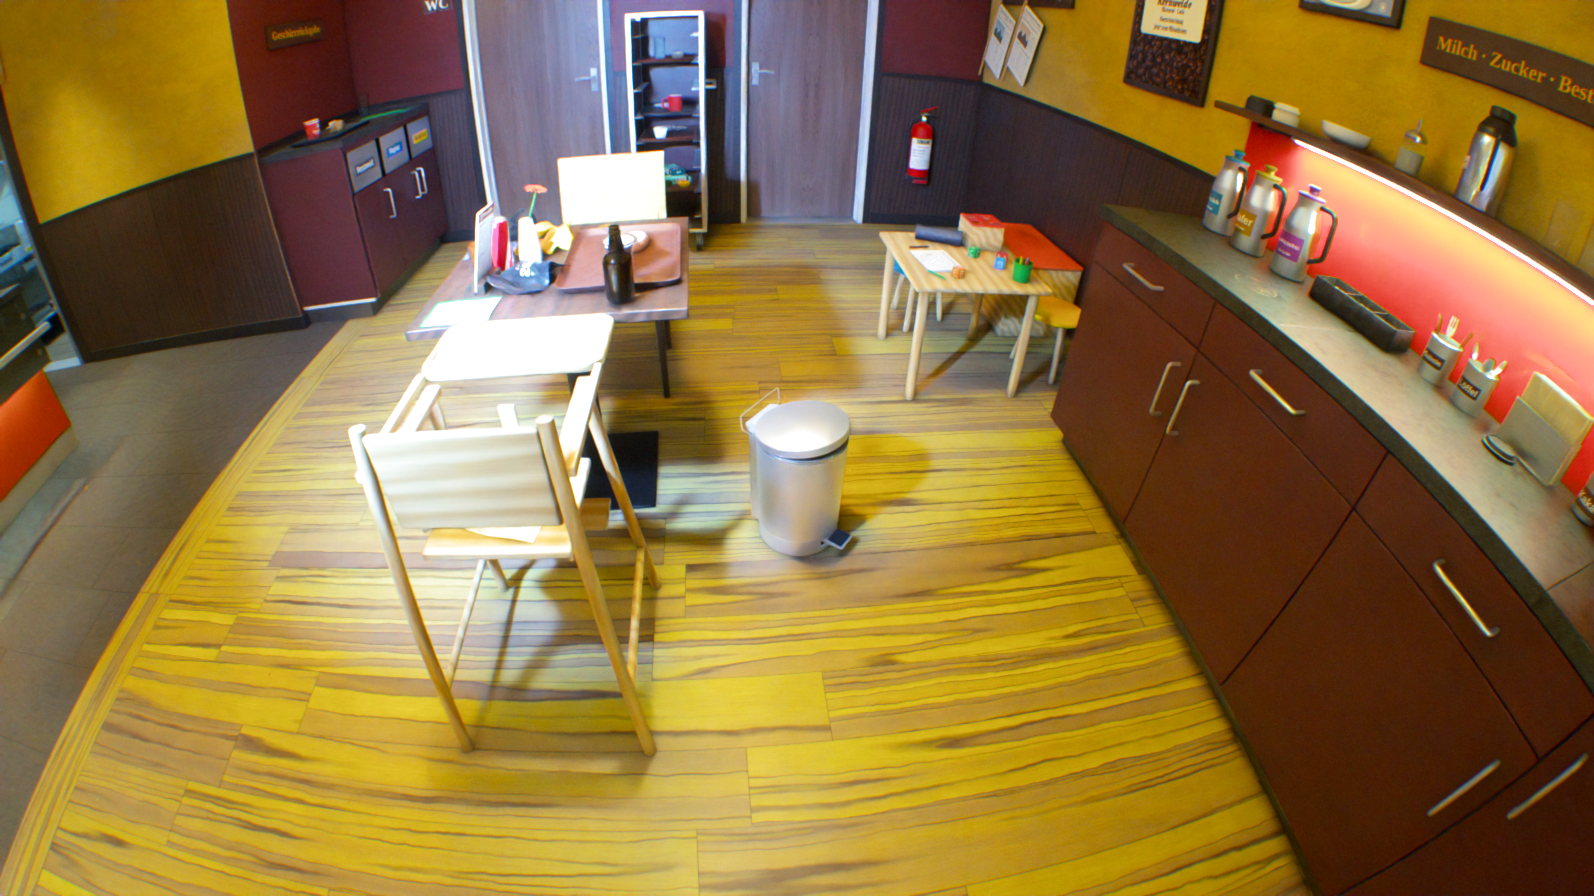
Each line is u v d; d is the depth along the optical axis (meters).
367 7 2.891
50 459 1.855
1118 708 1.432
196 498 1.855
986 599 1.726
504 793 1.217
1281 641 1.133
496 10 3.175
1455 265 0.988
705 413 2.394
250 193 2.449
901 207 4.227
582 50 3.432
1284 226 1.392
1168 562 1.571
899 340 2.911
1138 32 2.075
